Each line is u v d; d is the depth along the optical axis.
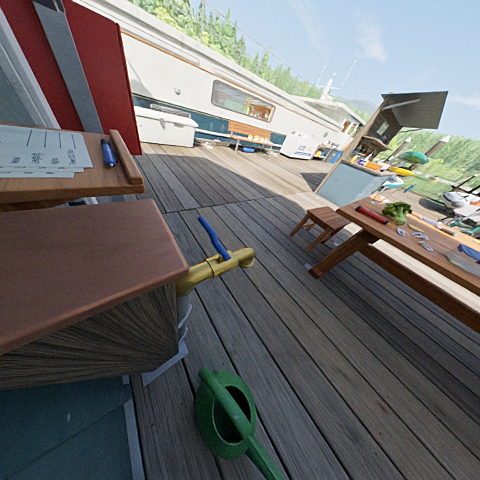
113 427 0.379
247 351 0.672
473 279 0.546
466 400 0.738
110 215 0.111
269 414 0.542
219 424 0.496
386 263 1.032
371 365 0.754
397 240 0.650
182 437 0.462
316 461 0.489
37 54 0.537
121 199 1.014
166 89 2.925
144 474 0.409
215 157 3.070
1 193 0.119
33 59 0.540
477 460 0.584
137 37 2.319
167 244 0.104
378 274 1.360
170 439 0.454
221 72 3.221
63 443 0.231
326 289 1.068
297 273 1.119
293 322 0.825
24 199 0.129
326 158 7.269
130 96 0.738
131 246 0.095
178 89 3.022
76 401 0.247
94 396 0.299
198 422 0.445
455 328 1.092
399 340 0.900
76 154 0.189
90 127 0.700
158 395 0.513
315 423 0.558
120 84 0.693
